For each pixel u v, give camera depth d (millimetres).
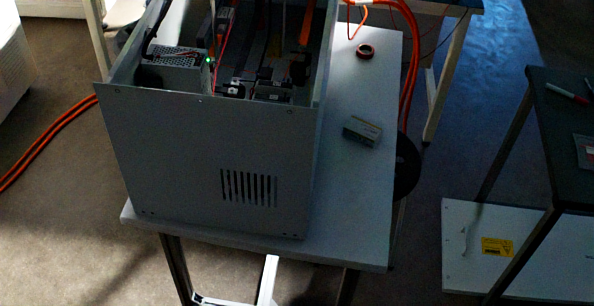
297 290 1806
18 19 2127
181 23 1250
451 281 1650
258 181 947
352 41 1525
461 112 2433
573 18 3067
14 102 2225
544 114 1321
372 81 1409
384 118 1316
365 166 1209
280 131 841
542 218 1254
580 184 1163
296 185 940
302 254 1053
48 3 2645
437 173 2180
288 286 1815
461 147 2283
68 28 2794
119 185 2083
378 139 1256
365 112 1328
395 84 1404
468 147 2285
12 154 2167
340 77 1415
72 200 2021
